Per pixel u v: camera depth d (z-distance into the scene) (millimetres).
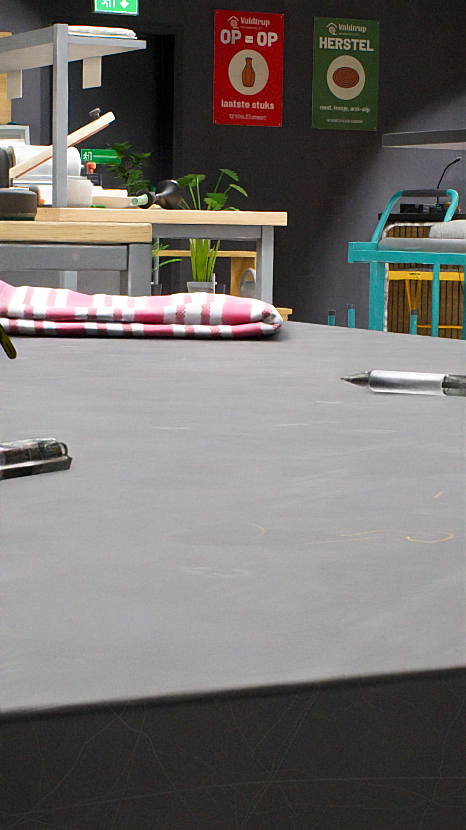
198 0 14095
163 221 5959
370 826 363
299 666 366
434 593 442
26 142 9659
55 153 5830
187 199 14202
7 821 332
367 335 1485
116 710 339
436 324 8222
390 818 365
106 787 339
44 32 5881
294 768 355
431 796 369
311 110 14573
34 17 13572
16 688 345
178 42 14055
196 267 9944
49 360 1160
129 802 341
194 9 14088
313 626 403
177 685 350
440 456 707
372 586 449
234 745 349
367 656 376
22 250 1886
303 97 14534
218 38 14185
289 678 356
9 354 1151
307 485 622
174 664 366
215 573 462
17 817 332
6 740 330
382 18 14762
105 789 339
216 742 348
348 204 14783
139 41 5944
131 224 1933
